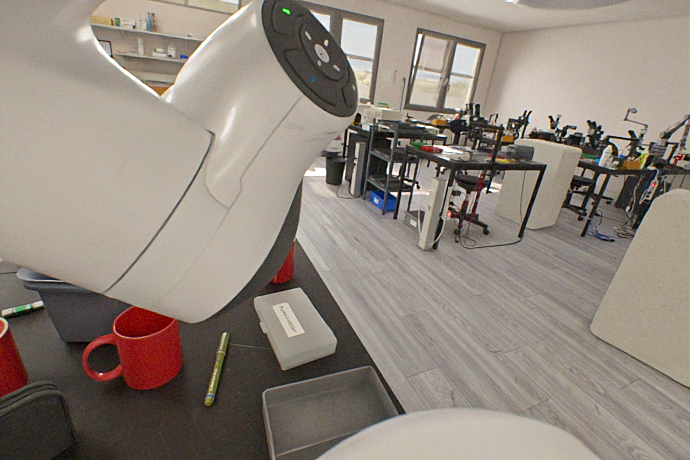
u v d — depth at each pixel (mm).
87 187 112
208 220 138
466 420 63
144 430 408
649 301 1618
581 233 3356
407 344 1629
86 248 119
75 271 125
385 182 3408
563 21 5288
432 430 61
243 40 143
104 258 123
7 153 99
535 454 57
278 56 140
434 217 2546
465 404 1338
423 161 6165
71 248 118
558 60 5682
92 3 106
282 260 184
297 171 164
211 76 160
